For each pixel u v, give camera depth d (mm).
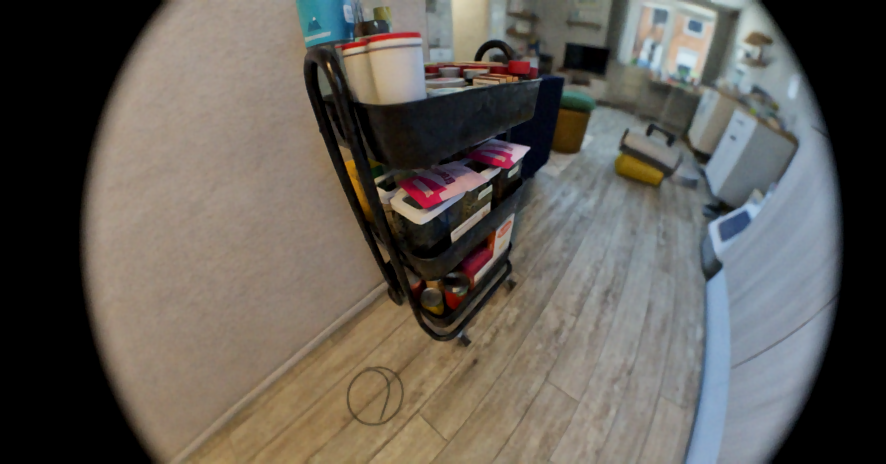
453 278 658
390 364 684
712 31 1803
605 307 807
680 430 448
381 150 270
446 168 402
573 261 985
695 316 727
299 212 495
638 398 555
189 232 303
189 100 219
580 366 657
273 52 293
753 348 351
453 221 519
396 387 631
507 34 3427
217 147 296
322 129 313
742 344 403
